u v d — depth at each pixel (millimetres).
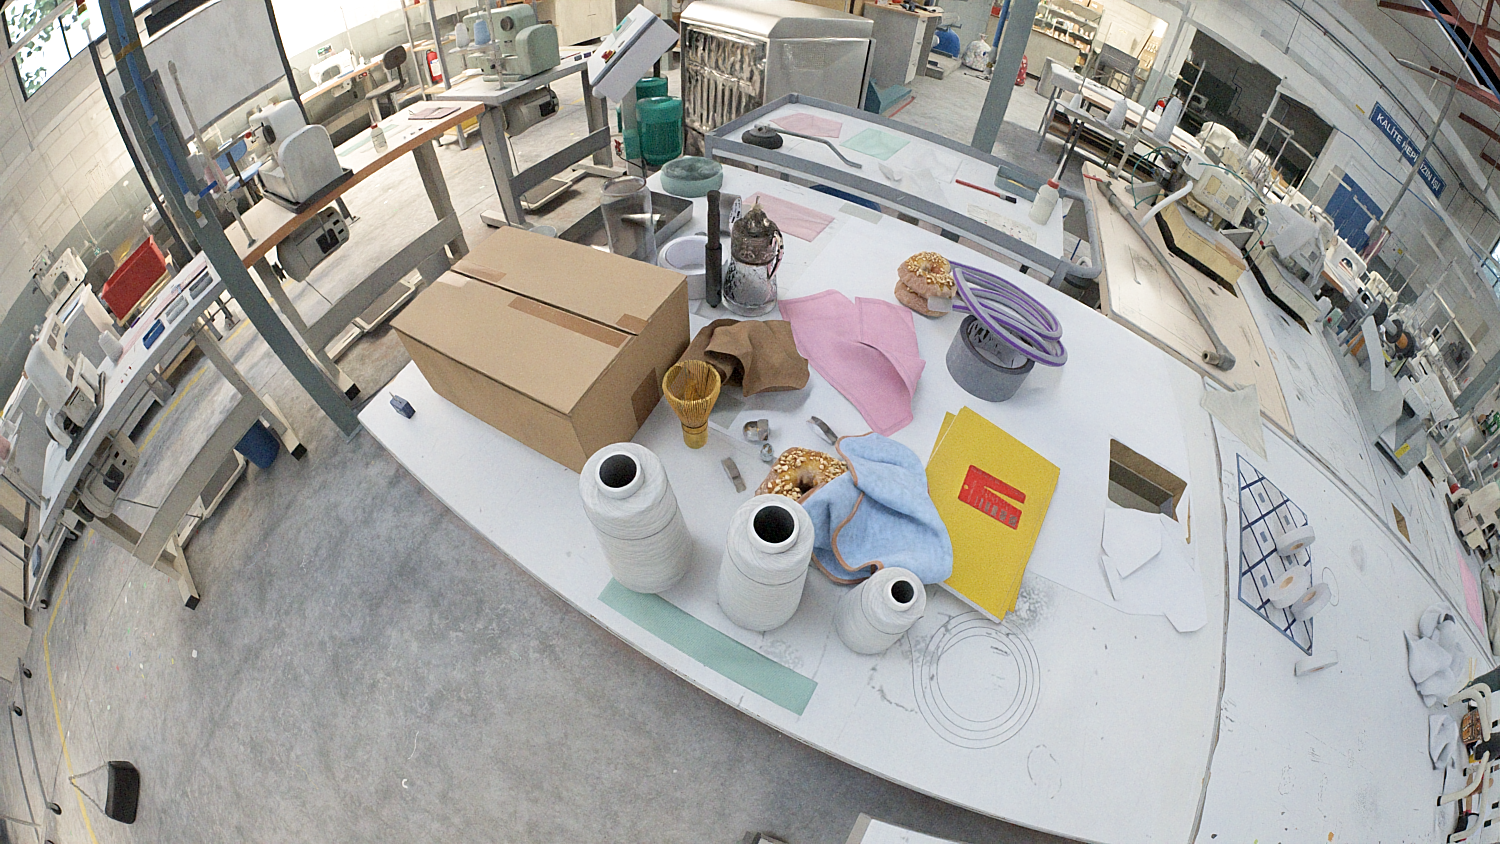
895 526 436
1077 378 642
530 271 500
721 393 575
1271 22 2547
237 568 1008
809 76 1681
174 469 1150
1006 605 413
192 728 636
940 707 386
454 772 850
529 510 474
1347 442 637
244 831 526
